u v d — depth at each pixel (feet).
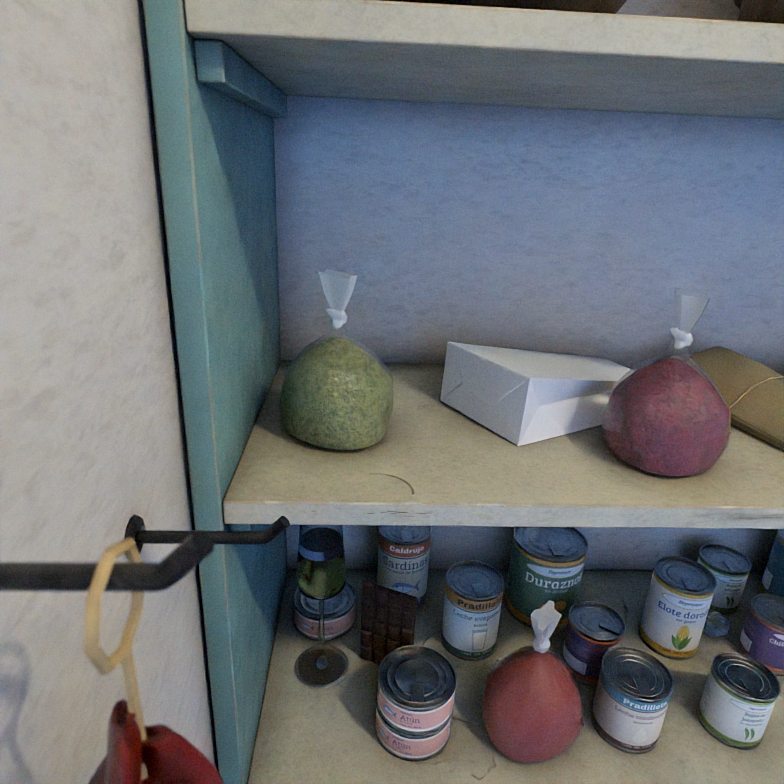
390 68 1.459
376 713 2.129
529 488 1.636
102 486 1.004
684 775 2.049
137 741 0.597
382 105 2.243
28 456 0.777
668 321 2.611
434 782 1.990
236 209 1.617
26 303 0.765
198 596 1.632
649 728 2.075
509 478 1.684
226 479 1.566
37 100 0.781
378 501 1.542
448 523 1.568
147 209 1.185
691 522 1.601
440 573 3.007
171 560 0.533
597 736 2.176
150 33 1.117
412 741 2.022
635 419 1.712
